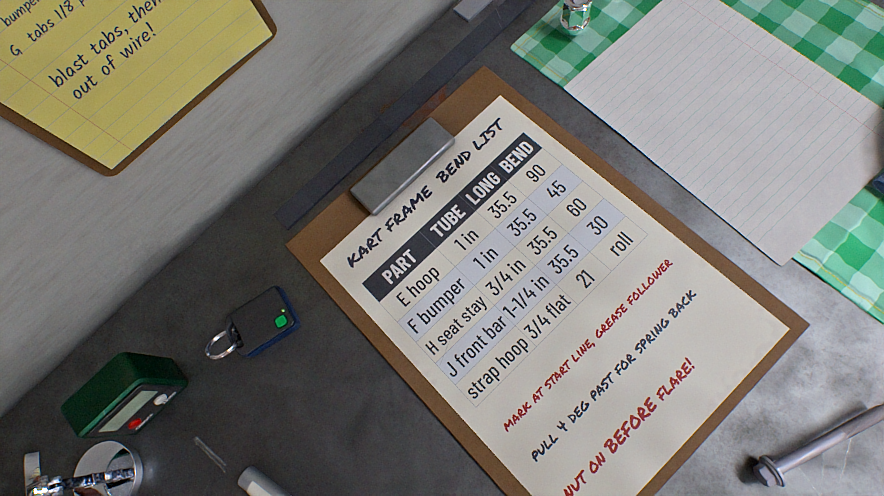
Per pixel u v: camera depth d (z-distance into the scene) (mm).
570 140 400
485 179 400
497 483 336
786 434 323
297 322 383
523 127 409
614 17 430
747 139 382
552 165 396
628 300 358
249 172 446
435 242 390
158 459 374
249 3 322
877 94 379
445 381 359
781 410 328
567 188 388
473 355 362
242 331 382
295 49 388
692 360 341
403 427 357
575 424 339
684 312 350
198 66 329
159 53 304
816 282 347
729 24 413
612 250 370
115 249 395
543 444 338
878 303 337
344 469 354
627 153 394
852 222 353
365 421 362
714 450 326
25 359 405
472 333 366
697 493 321
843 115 377
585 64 420
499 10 445
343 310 385
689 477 324
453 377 359
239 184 447
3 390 411
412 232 395
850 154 368
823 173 367
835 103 381
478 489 339
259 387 380
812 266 349
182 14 297
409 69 444
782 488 315
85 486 352
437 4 473
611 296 360
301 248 405
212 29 317
